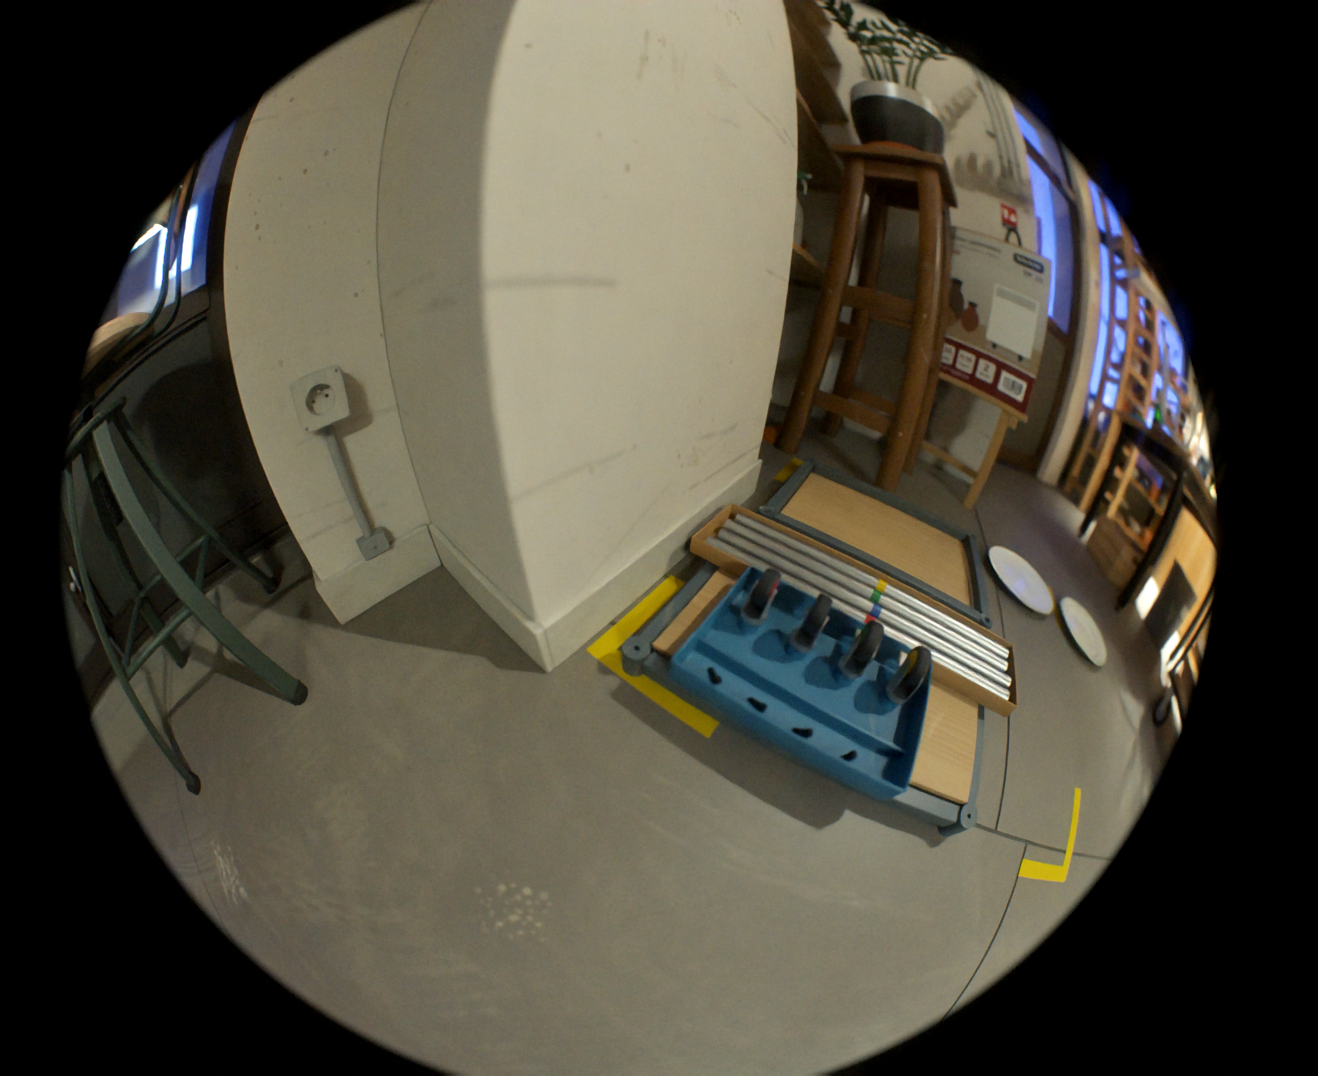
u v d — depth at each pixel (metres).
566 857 0.245
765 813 0.283
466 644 0.449
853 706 0.333
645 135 0.177
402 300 0.268
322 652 0.391
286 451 0.296
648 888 0.221
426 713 0.356
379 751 0.299
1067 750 0.191
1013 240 0.411
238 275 0.130
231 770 0.174
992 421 0.869
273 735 0.256
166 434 0.203
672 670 0.361
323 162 0.118
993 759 0.259
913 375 0.645
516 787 0.302
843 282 0.685
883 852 0.214
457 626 0.473
